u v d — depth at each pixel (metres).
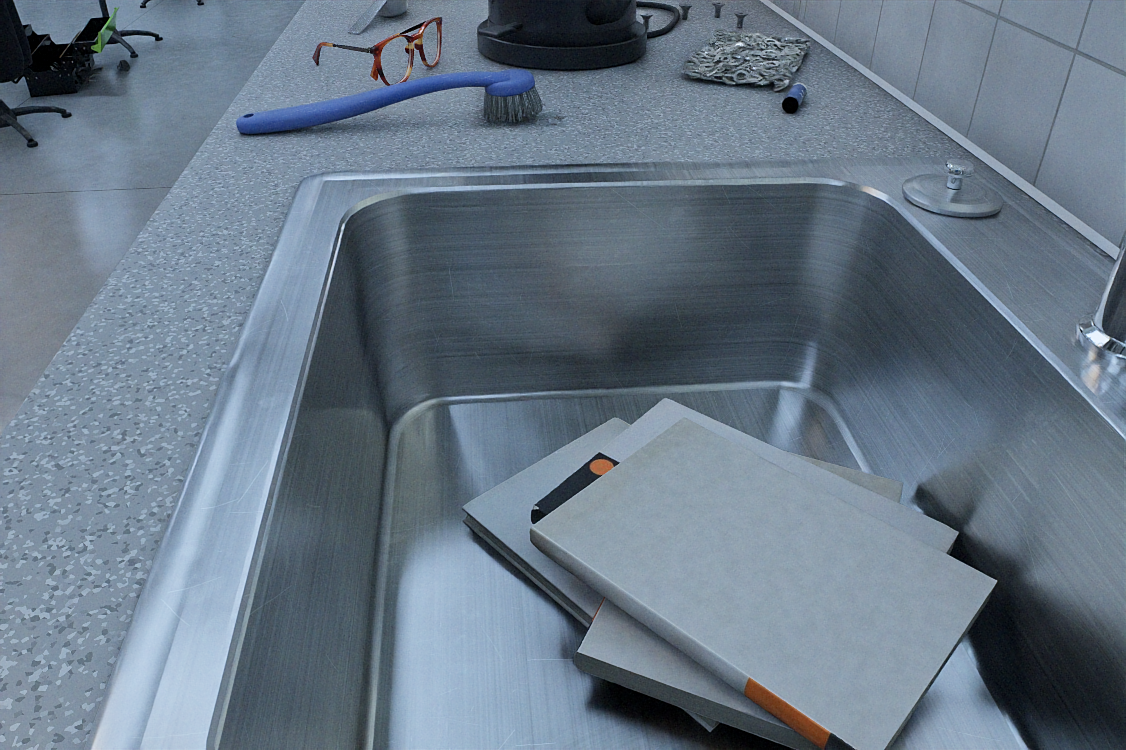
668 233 0.629
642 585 0.449
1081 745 0.401
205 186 0.600
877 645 0.418
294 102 0.760
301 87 0.797
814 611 0.436
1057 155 0.578
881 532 0.484
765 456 0.560
